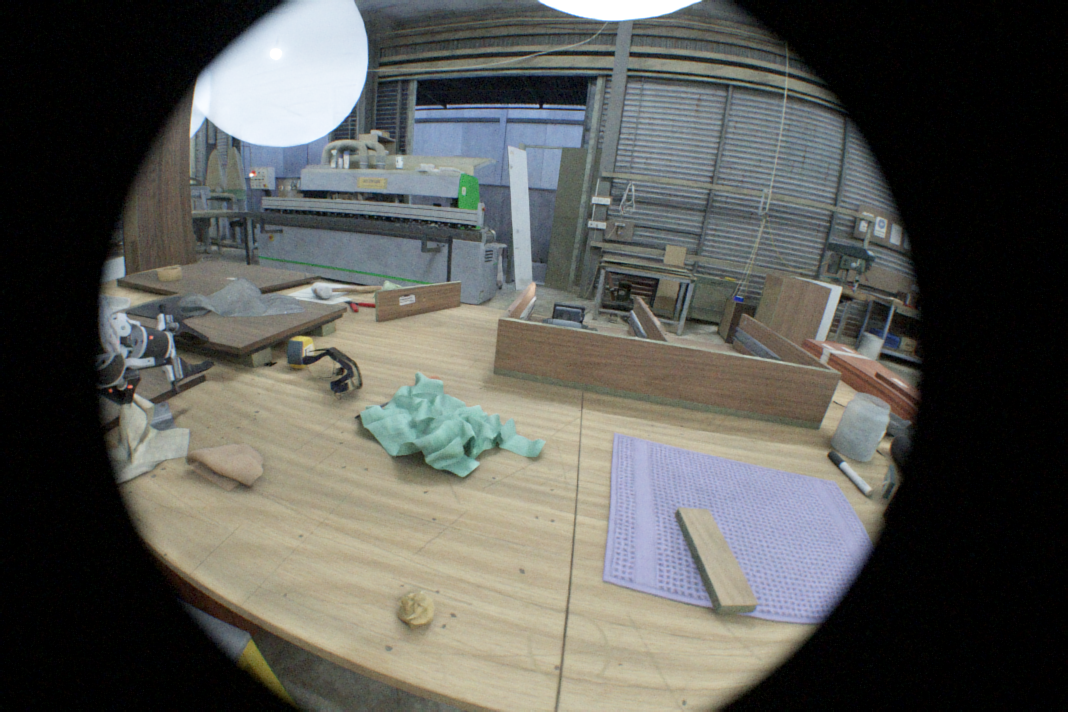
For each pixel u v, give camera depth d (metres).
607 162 5.129
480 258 4.265
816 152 4.438
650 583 0.407
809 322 3.316
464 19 5.216
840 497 0.567
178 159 2.085
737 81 4.466
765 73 4.166
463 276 4.369
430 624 0.343
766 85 4.344
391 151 6.350
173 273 1.410
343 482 0.520
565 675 0.306
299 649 0.842
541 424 0.732
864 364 1.158
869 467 0.662
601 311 4.980
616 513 0.515
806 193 4.676
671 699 0.282
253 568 0.366
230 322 0.898
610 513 0.514
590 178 5.561
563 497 0.542
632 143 5.273
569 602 0.382
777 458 0.685
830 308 3.814
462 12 5.080
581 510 0.520
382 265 4.709
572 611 0.371
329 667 0.816
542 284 6.365
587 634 0.347
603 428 0.742
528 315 1.305
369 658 0.301
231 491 0.466
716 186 4.666
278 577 0.362
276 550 0.394
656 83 4.895
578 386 0.903
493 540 0.455
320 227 4.868
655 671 0.311
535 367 0.909
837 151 4.313
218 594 0.325
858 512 0.529
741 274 5.328
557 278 6.225
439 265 4.432
